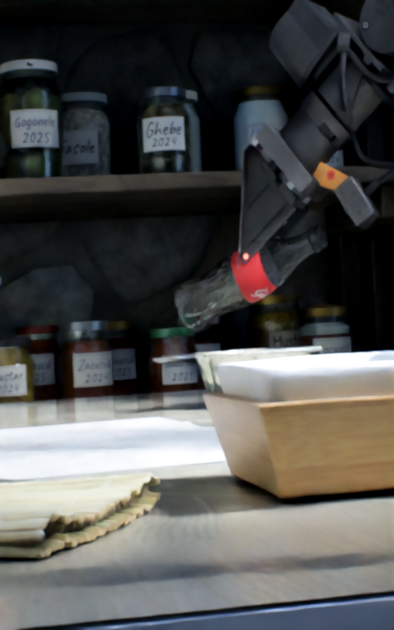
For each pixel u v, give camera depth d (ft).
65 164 5.992
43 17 6.317
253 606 1.054
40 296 6.468
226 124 6.712
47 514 1.346
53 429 3.196
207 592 1.110
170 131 5.512
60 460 2.368
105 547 1.379
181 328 5.590
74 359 5.463
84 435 2.939
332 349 5.657
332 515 1.512
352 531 1.388
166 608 1.056
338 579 1.133
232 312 6.672
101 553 1.342
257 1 6.283
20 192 5.211
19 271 6.484
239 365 1.777
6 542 1.327
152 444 2.592
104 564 1.276
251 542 1.355
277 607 1.055
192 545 1.359
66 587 1.170
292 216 4.300
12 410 4.250
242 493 1.762
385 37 4.011
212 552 1.309
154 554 1.317
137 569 1.239
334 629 1.062
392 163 4.086
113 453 2.432
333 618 1.062
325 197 6.078
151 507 1.633
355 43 4.211
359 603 1.067
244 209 4.155
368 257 6.713
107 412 3.821
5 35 6.472
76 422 3.452
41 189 5.228
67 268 6.504
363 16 4.052
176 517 1.571
